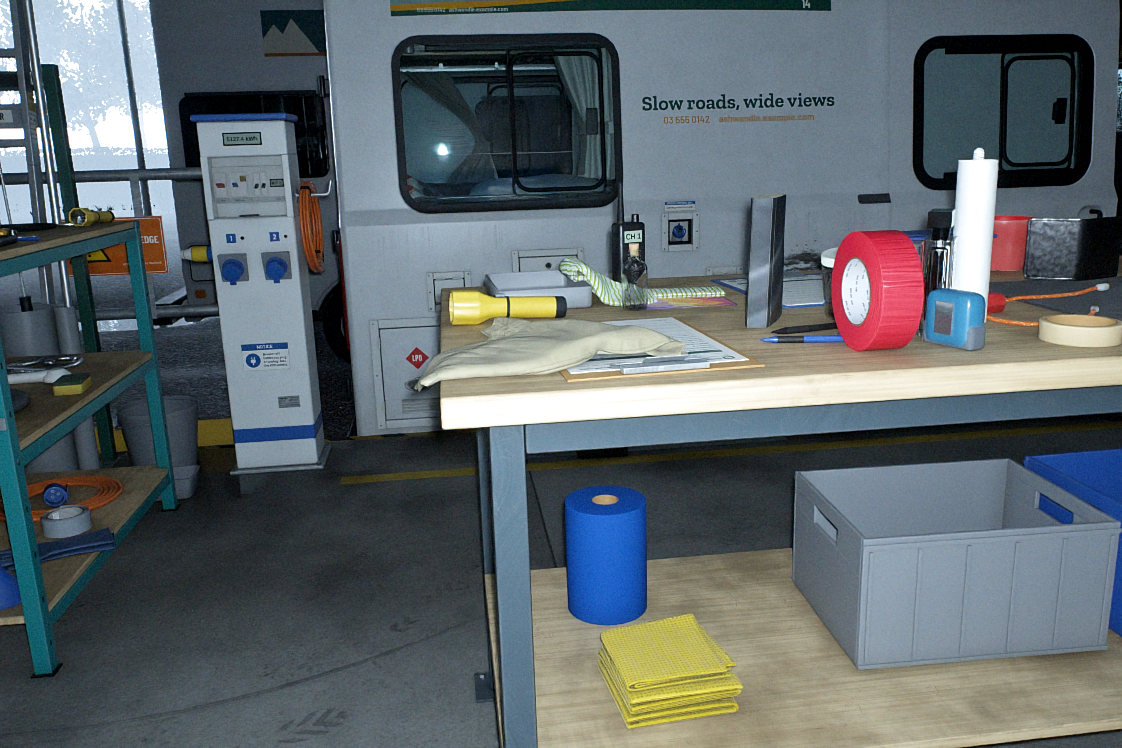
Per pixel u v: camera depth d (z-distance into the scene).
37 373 2.353
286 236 2.991
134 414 3.190
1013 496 1.651
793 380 0.997
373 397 3.605
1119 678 1.368
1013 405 1.096
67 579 2.064
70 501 2.538
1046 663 1.412
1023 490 1.619
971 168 1.203
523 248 3.548
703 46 3.553
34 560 1.888
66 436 2.836
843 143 3.673
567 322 1.201
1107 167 3.728
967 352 1.083
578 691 1.375
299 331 3.068
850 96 3.651
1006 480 1.671
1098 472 1.702
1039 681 1.366
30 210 29.938
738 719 1.297
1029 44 3.625
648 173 3.588
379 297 3.517
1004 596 1.391
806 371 1.016
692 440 1.052
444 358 1.111
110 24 32.441
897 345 1.080
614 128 3.553
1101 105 3.689
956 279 1.245
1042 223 1.562
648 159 3.581
